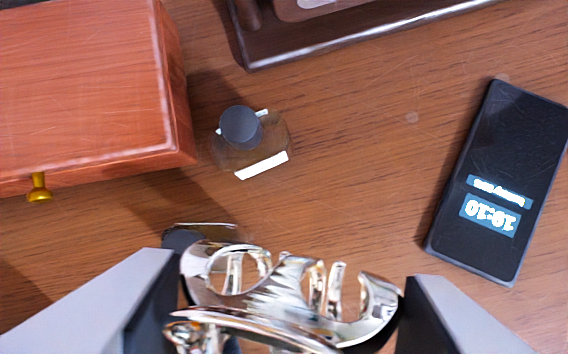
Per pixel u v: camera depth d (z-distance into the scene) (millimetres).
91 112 329
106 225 400
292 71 410
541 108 387
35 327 70
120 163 347
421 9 394
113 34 336
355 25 394
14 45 338
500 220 376
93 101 330
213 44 416
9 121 331
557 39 404
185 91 397
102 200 403
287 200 396
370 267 386
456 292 98
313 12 367
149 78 331
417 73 405
